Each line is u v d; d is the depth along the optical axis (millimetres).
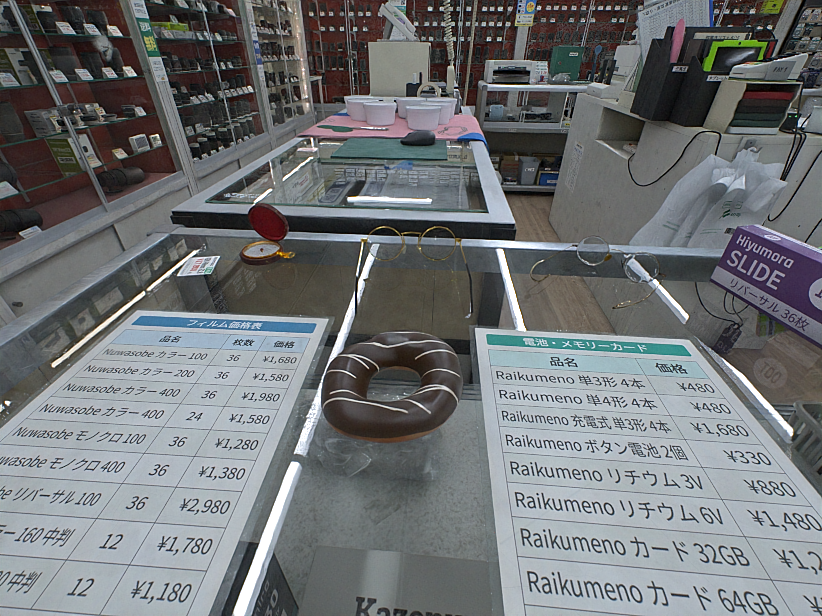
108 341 360
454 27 4905
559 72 3317
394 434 251
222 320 389
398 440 256
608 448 267
